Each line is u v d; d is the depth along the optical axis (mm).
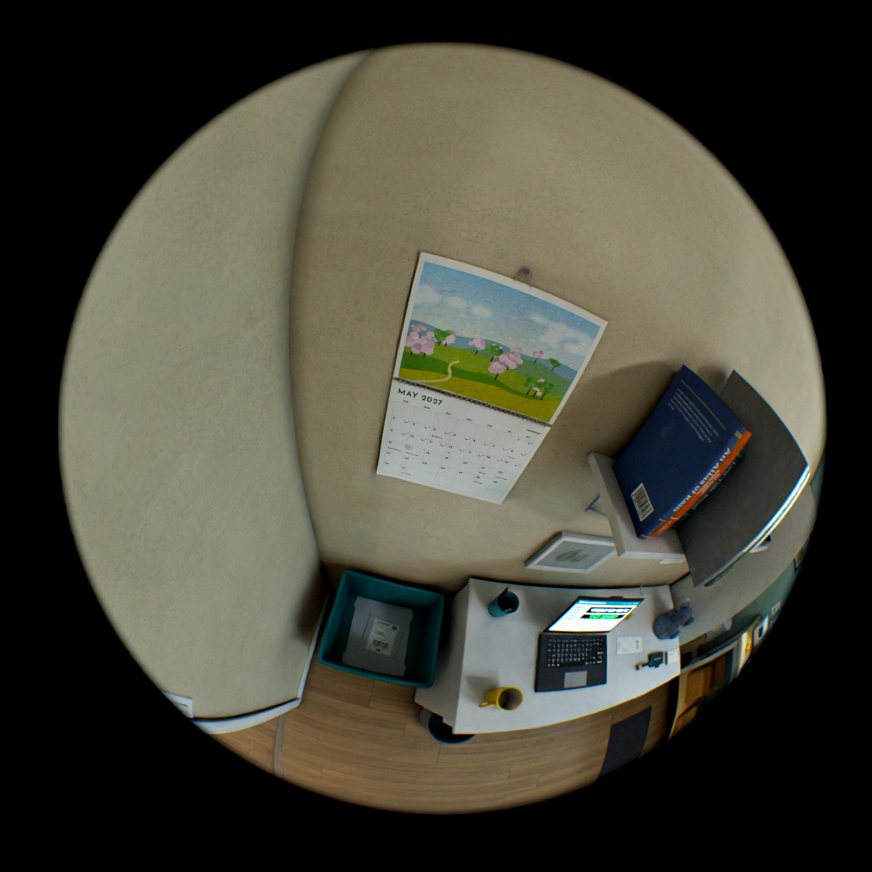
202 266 165
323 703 759
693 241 212
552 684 557
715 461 224
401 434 502
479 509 622
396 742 670
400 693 926
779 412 310
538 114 158
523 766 539
